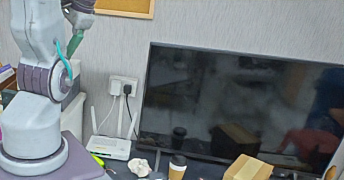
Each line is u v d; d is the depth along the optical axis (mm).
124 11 1137
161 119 1143
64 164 521
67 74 491
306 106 1004
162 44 1006
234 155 1152
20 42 440
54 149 498
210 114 1091
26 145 467
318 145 1061
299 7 1019
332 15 1010
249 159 1069
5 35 1301
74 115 1232
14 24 421
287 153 1101
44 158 488
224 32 1108
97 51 1248
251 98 1030
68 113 1124
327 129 1027
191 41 1148
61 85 482
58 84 476
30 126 450
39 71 465
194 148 1174
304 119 1027
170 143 1187
